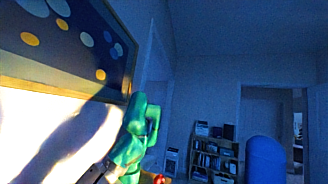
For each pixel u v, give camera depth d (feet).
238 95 6.293
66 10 0.974
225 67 6.782
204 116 6.675
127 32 1.803
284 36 4.955
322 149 4.629
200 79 7.097
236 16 4.313
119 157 0.843
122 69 1.828
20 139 0.811
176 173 5.890
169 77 6.796
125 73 1.922
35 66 0.821
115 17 1.519
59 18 0.931
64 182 1.148
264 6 3.820
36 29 0.805
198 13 4.394
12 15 0.695
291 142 8.838
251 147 4.982
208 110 6.665
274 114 9.574
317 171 4.720
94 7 1.230
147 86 15.148
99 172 0.819
